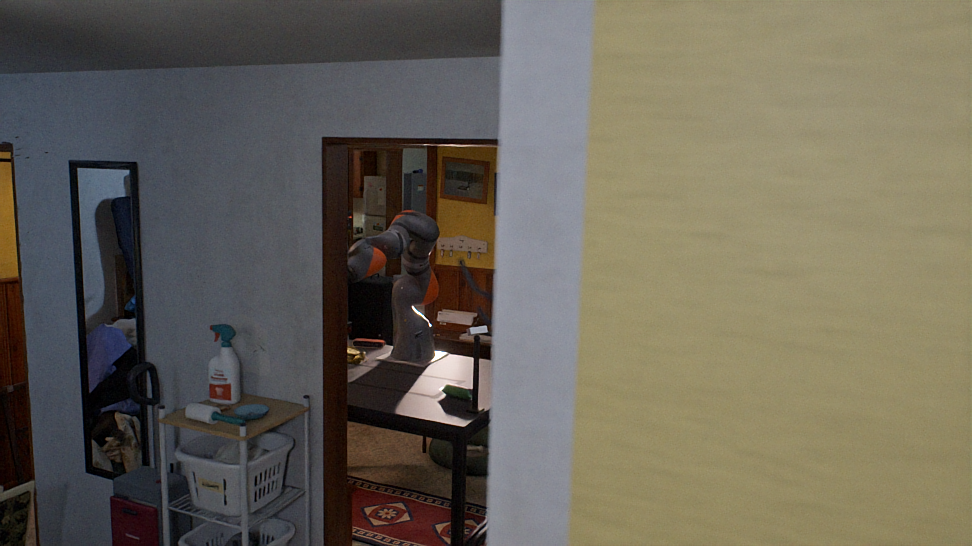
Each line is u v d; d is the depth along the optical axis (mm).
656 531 791
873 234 671
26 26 1797
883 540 700
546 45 773
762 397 729
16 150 2953
